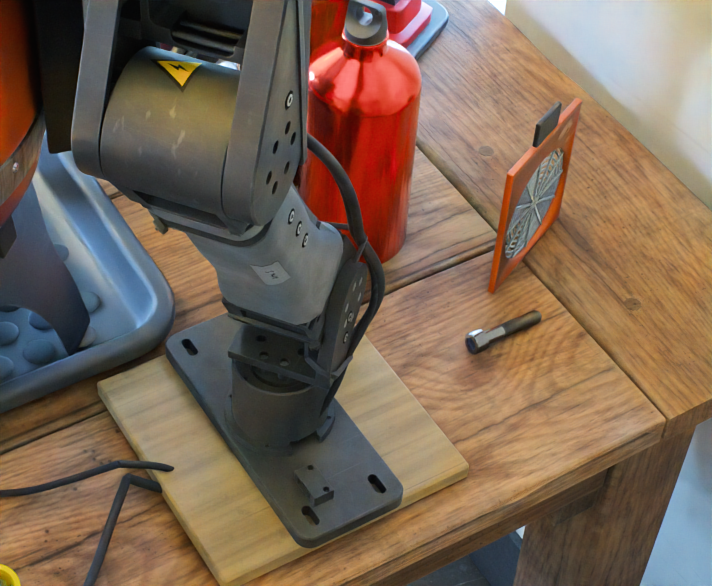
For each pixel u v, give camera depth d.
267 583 0.925
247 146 0.629
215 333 1.029
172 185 0.649
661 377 1.055
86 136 0.650
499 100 1.250
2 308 1.060
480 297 1.098
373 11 0.983
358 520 0.936
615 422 1.026
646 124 1.255
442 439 0.991
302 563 0.937
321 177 1.053
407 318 1.080
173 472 0.961
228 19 0.656
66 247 1.105
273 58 0.612
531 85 1.265
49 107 0.927
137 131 0.641
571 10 1.288
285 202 0.750
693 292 1.113
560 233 1.147
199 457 0.970
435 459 0.980
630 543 1.226
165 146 0.639
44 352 1.035
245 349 0.934
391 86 1.004
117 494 0.935
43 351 1.035
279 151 0.655
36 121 0.925
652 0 1.188
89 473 0.949
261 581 0.926
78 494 0.962
